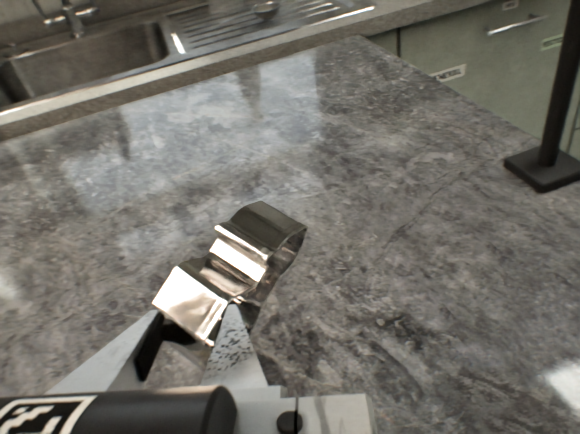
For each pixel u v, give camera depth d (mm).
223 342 167
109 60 1283
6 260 535
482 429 304
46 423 88
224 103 765
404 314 385
